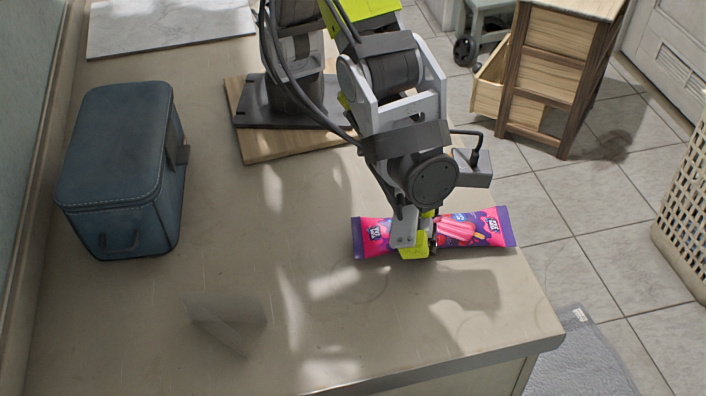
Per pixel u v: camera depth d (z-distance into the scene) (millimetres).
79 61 1018
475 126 2213
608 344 1577
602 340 1586
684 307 1659
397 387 640
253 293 683
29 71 834
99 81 977
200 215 768
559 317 1638
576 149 2113
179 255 724
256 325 654
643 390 1497
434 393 684
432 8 2756
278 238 738
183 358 629
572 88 1887
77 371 621
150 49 1030
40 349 640
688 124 2185
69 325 660
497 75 2297
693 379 1513
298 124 855
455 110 2280
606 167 2046
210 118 904
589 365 1538
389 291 680
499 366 672
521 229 1866
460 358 624
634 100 2295
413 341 636
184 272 706
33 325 661
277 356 628
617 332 1610
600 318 1641
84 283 699
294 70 834
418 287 683
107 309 673
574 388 1495
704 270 1602
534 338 635
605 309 1661
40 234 724
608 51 2073
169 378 614
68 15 1038
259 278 697
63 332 654
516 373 699
